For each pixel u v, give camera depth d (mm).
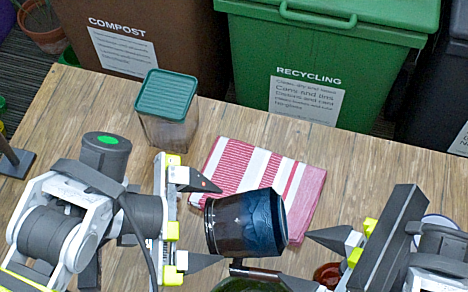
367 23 1224
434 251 601
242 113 1196
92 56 1735
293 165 1114
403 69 2123
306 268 1024
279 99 1601
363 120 1588
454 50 1211
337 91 1497
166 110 1039
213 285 1009
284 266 1026
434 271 599
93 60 1755
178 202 1091
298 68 1453
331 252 1039
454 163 1133
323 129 1175
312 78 1475
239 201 734
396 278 572
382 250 525
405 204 549
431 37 1634
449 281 588
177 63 1619
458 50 1208
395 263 532
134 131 1174
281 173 1110
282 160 1122
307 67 1440
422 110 1517
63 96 1220
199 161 1137
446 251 586
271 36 1369
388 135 2187
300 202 1077
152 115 1035
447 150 1607
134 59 1673
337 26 1176
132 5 1450
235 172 1111
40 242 565
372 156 1141
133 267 1026
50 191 601
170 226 677
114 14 1509
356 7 1188
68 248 565
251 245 719
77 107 1205
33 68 2357
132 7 1457
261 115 1193
